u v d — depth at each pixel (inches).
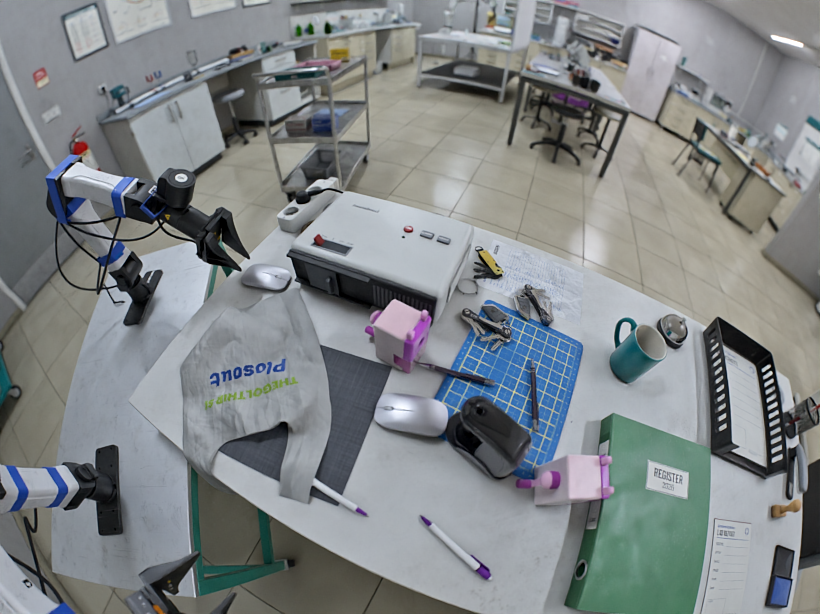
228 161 101.03
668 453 15.95
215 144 95.13
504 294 25.11
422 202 81.50
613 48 150.52
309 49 112.31
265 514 34.16
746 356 21.04
